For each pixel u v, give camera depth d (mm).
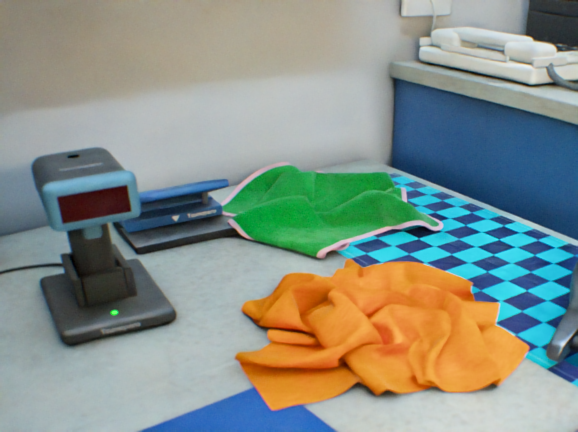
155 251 715
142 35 745
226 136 877
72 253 571
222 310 607
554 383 517
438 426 468
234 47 823
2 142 702
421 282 639
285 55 872
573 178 797
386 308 555
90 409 467
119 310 566
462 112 905
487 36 865
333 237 725
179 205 767
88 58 720
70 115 738
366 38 935
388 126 1034
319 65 911
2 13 637
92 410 466
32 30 666
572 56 856
